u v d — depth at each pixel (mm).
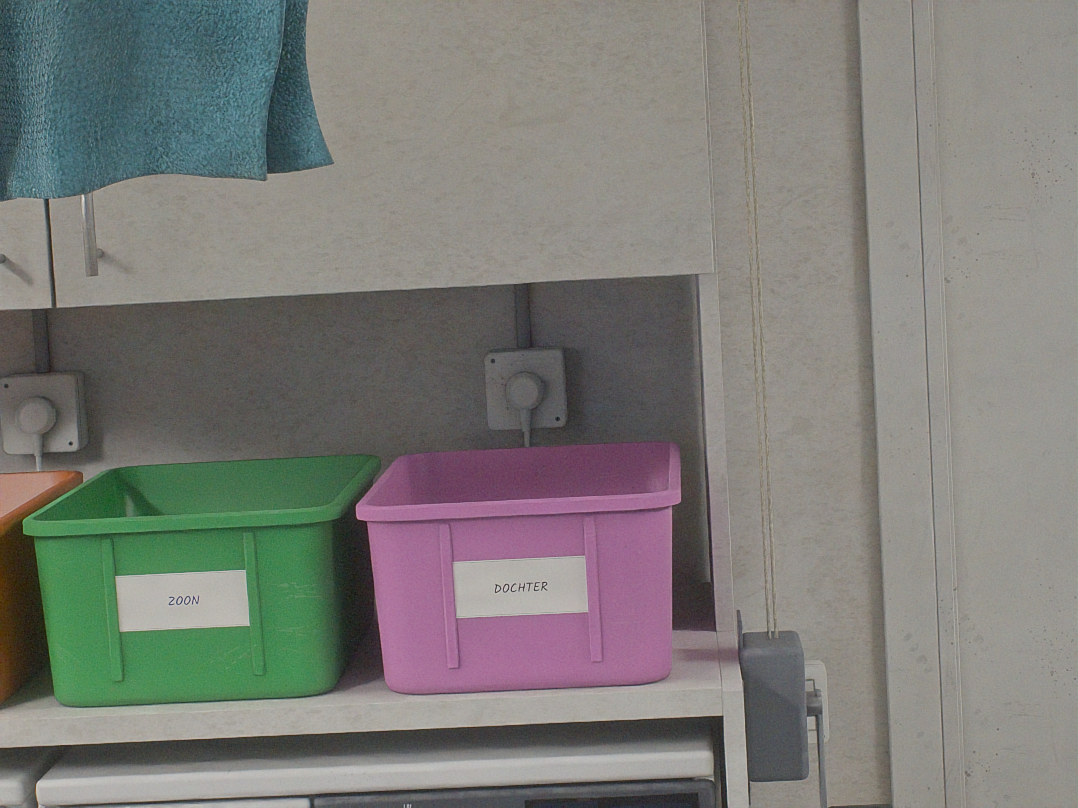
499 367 2926
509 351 2926
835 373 2959
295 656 2397
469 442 2984
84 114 1876
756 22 2926
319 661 2404
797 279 2951
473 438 2983
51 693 2492
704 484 2977
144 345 2990
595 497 2346
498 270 2570
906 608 2968
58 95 1868
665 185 2555
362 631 2645
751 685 2444
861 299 2950
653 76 2545
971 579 3078
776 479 2973
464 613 2372
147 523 2376
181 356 2989
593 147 2554
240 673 2401
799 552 2979
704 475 2976
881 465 2954
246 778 2385
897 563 2963
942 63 3024
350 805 2381
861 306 2950
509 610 2370
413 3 2549
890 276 2933
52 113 1869
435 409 2982
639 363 2967
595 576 2359
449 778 2376
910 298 2935
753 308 2454
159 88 1904
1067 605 3076
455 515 2352
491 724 2365
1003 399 3057
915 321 2937
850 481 2969
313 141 1924
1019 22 3016
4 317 2994
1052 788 3097
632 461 2751
